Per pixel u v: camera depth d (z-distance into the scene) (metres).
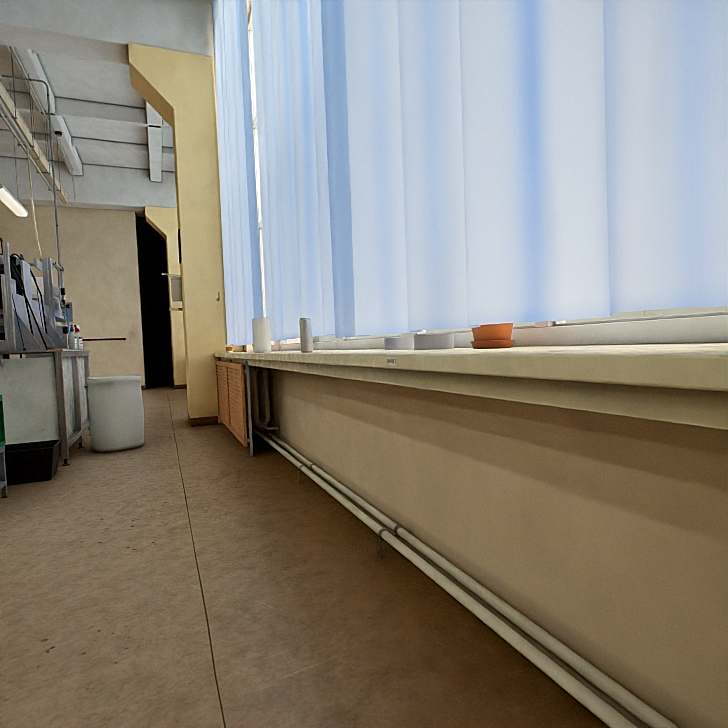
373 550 1.930
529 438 1.265
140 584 1.722
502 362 0.850
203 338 5.332
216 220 5.346
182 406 7.320
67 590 1.699
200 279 5.302
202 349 5.332
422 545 1.717
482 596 1.383
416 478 1.851
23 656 1.333
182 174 5.203
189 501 2.656
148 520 2.379
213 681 1.202
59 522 2.401
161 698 1.150
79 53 5.133
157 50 5.077
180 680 1.210
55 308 4.882
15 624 1.495
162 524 2.316
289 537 2.096
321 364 1.981
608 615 1.064
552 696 1.107
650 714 0.916
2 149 9.291
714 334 0.988
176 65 5.149
